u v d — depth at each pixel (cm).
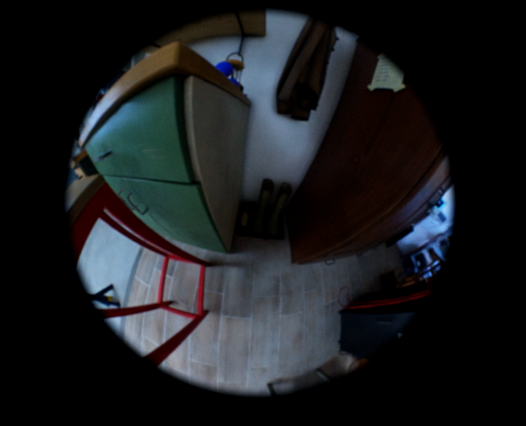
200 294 33.4
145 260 38.6
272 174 74.3
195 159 12.8
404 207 8.8
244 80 27.2
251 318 36.2
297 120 43.4
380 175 16.6
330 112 35.0
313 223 53.1
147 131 6.4
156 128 6.6
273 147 58.2
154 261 42.0
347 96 20.6
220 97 11.6
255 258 66.4
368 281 50.8
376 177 18.2
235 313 37.1
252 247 71.8
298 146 55.9
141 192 16.1
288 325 33.3
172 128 7.3
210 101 9.8
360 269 62.7
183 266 49.2
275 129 49.2
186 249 58.0
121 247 31.2
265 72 23.5
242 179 79.1
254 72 23.6
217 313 34.5
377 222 17.2
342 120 29.6
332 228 37.5
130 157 8.4
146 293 23.4
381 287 39.9
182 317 24.7
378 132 13.8
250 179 78.8
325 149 46.7
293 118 40.2
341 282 55.2
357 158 25.7
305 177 70.3
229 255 64.2
